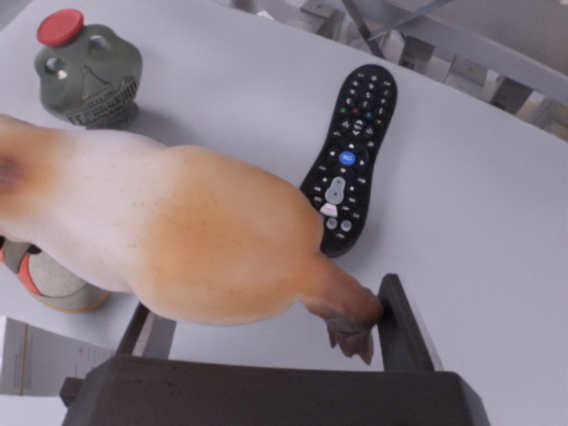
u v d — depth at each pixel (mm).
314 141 367
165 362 100
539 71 343
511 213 338
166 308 105
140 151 112
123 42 313
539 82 352
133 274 103
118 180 106
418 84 396
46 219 107
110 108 333
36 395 185
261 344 296
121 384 93
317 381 99
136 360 99
